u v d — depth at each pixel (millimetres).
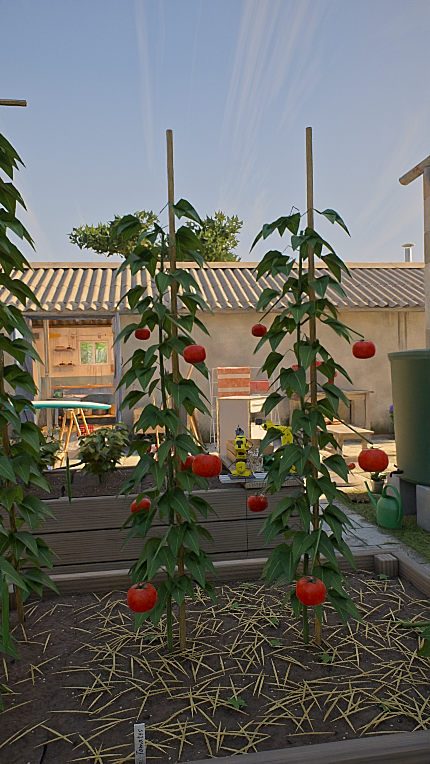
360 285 9336
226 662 1220
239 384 7616
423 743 874
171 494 1189
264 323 8302
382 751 861
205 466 1012
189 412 1359
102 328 11822
